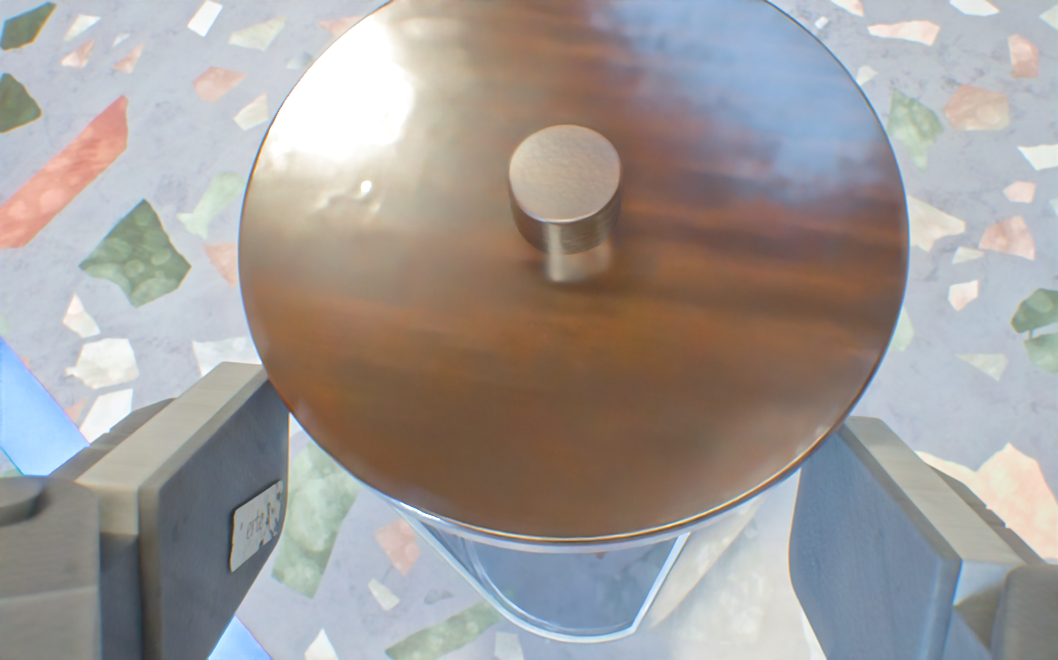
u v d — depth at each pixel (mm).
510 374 95
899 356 275
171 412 88
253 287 100
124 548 71
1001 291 280
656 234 100
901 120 305
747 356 94
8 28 343
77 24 341
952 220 290
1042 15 317
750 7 110
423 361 96
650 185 102
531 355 95
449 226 102
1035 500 257
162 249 303
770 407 92
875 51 316
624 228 100
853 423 101
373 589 258
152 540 73
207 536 84
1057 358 271
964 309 279
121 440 90
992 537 76
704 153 103
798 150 103
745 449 90
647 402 93
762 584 253
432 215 102
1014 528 254
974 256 285
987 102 305
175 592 78
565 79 108
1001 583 72
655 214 101
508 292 98
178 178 313
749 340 95
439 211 102
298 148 107
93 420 282
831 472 99
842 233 98
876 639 83
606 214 95
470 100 108
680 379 93
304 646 254
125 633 72
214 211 308
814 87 106
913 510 80
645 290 97
